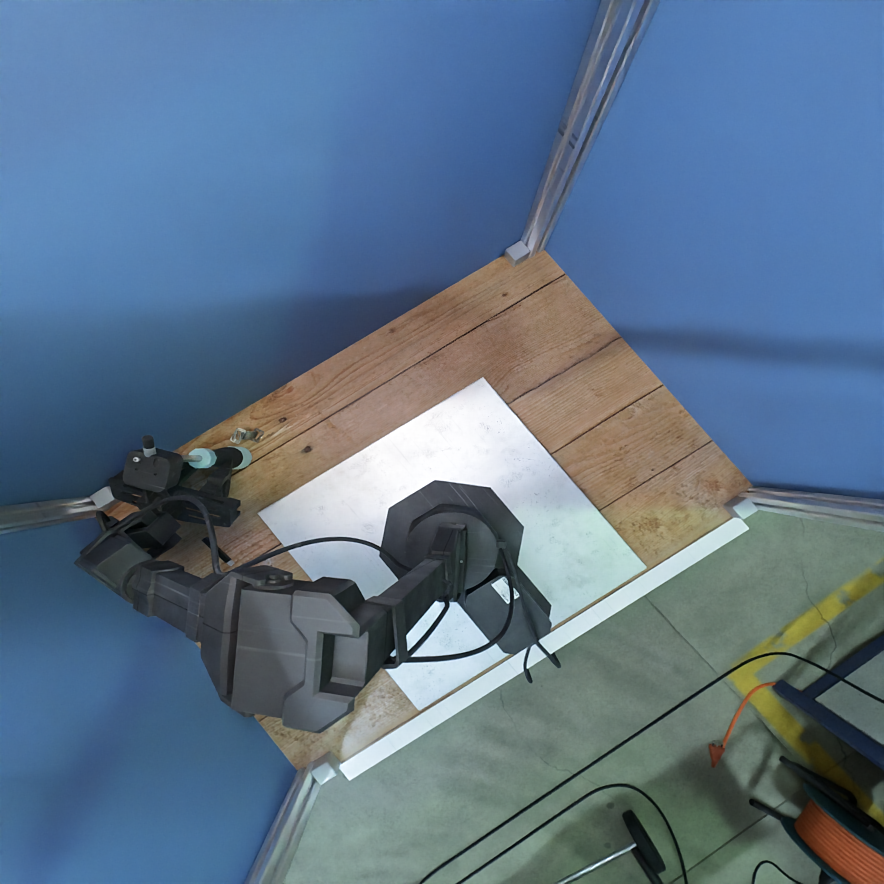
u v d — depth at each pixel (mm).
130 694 579
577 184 579
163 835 496
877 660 1298
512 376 757
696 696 1425
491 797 1406
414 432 738
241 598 310
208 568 738
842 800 1269
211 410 679
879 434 463
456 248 635
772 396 556
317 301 549
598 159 518
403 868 1394
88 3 190
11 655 497
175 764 563
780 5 291
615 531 730
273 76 263
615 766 1413
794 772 1413
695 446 751
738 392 606
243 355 571
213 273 394
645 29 368
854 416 473
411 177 426
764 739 1418
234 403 706
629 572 726
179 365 506
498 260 769
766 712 1423
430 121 371
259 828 596
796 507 626
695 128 396
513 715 1421
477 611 669
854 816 1235
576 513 731
